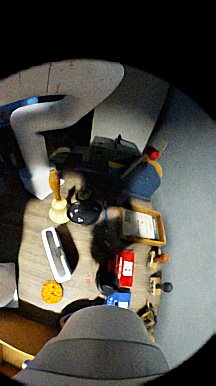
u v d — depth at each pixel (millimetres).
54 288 204
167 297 194
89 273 235
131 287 223
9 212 294
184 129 143
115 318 50
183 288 155
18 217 288
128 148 323
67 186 362
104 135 443
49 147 779
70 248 260
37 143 186
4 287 154
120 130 390
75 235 278
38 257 241
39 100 1079
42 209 308
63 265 165
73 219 240
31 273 221
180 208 232
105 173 308
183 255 193
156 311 187
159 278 214
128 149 316
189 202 195
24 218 288
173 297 174
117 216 318
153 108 205
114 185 347
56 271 159
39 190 310
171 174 273
